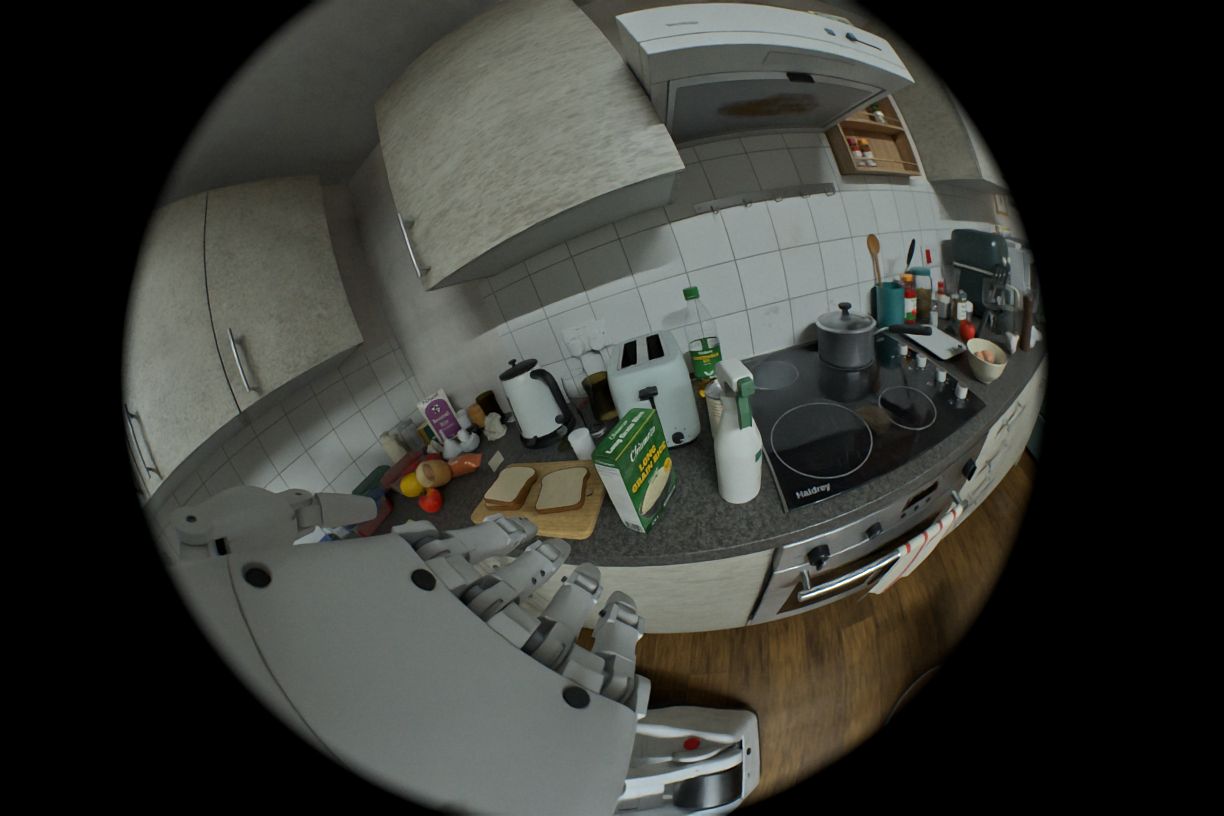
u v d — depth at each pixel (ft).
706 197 1.883
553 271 2.534
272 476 1.335
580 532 1.291
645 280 2.365
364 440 2.677
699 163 1.750
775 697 0.764
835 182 1.345
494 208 1.389
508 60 0.858
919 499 0.538
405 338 3.460
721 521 1.068
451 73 0.917
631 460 1.070
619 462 1.015
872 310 1.722
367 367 2.954
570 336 2.759
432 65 0.862
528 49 0.801
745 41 0.340
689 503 1.260
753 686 1.066
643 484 1.136
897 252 1.311
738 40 0.350
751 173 1.646
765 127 1.269
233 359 0.782
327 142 1.394
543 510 1.491
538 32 0.708
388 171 1.367
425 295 3.049
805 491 0.929
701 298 2.299
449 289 2.926
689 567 1.184
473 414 3.261
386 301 3.270
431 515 1.874
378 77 0.991
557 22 0.646
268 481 1.265
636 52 0.589
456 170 1.307
